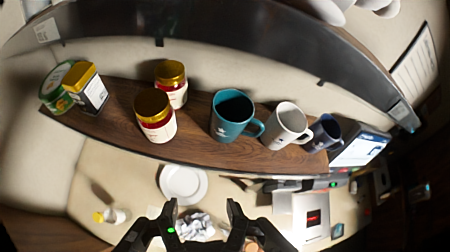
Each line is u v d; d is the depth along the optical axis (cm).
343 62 6.2
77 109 25.1
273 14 5.0
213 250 7.3
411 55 14.4
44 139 23.1
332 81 7.5
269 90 36.2
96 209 36.5
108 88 31.5
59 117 21.6
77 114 24.5
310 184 53.8
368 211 58.5
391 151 75.0
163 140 25.8
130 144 25.7
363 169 67.7
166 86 27.4
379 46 18.6
